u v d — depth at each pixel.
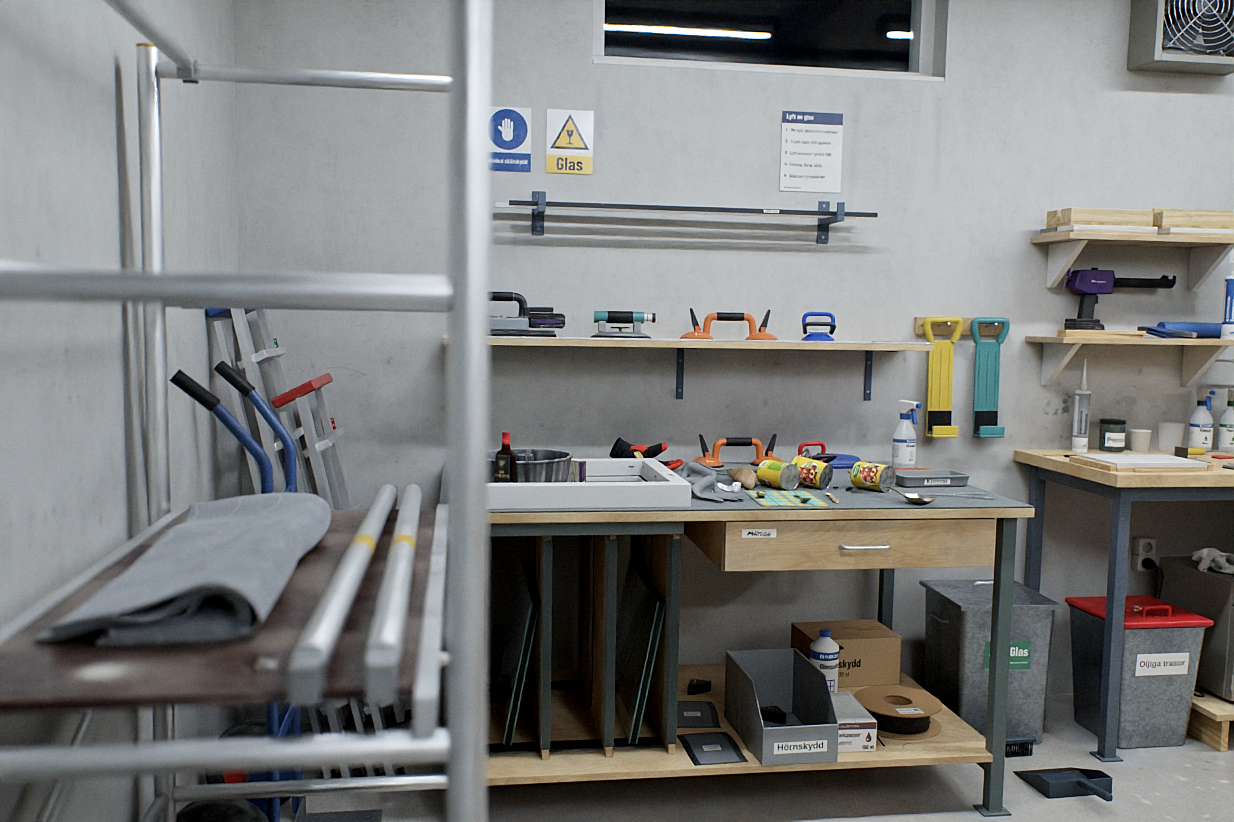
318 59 3.288
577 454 3.526
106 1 1.674
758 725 2.821
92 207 1.996
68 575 1.880
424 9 3.320
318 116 3.303
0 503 1.601
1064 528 3.815
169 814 2.275
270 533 1.623
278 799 2.459
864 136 3.568
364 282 1.112
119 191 2.153
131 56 2.231
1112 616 3.255
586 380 3.507
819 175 3.555
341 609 1.334
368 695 1.140
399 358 3.410
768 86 3.504
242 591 1.351
